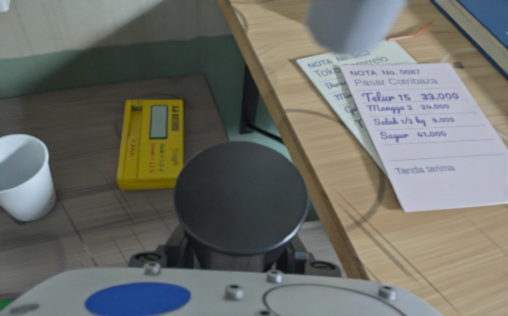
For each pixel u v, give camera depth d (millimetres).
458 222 238
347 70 314
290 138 276
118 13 414
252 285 91
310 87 304
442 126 283
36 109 438
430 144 271
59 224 354
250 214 120
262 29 347
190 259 164
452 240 230
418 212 240
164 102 433
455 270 218
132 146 390
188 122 448
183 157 390
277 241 116
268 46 332
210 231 116
